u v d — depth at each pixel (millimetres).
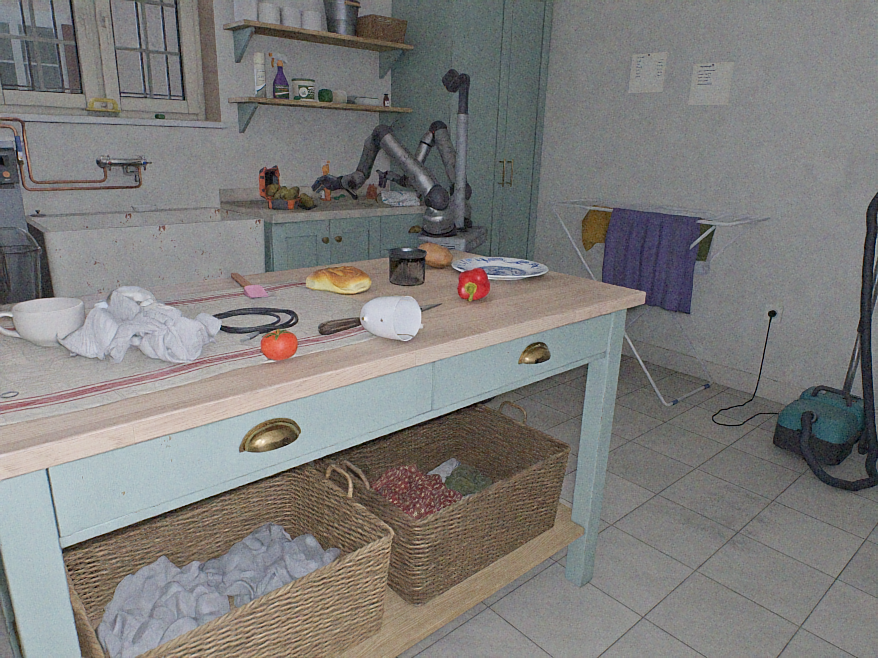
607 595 1747
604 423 1627
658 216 2855
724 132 3104
